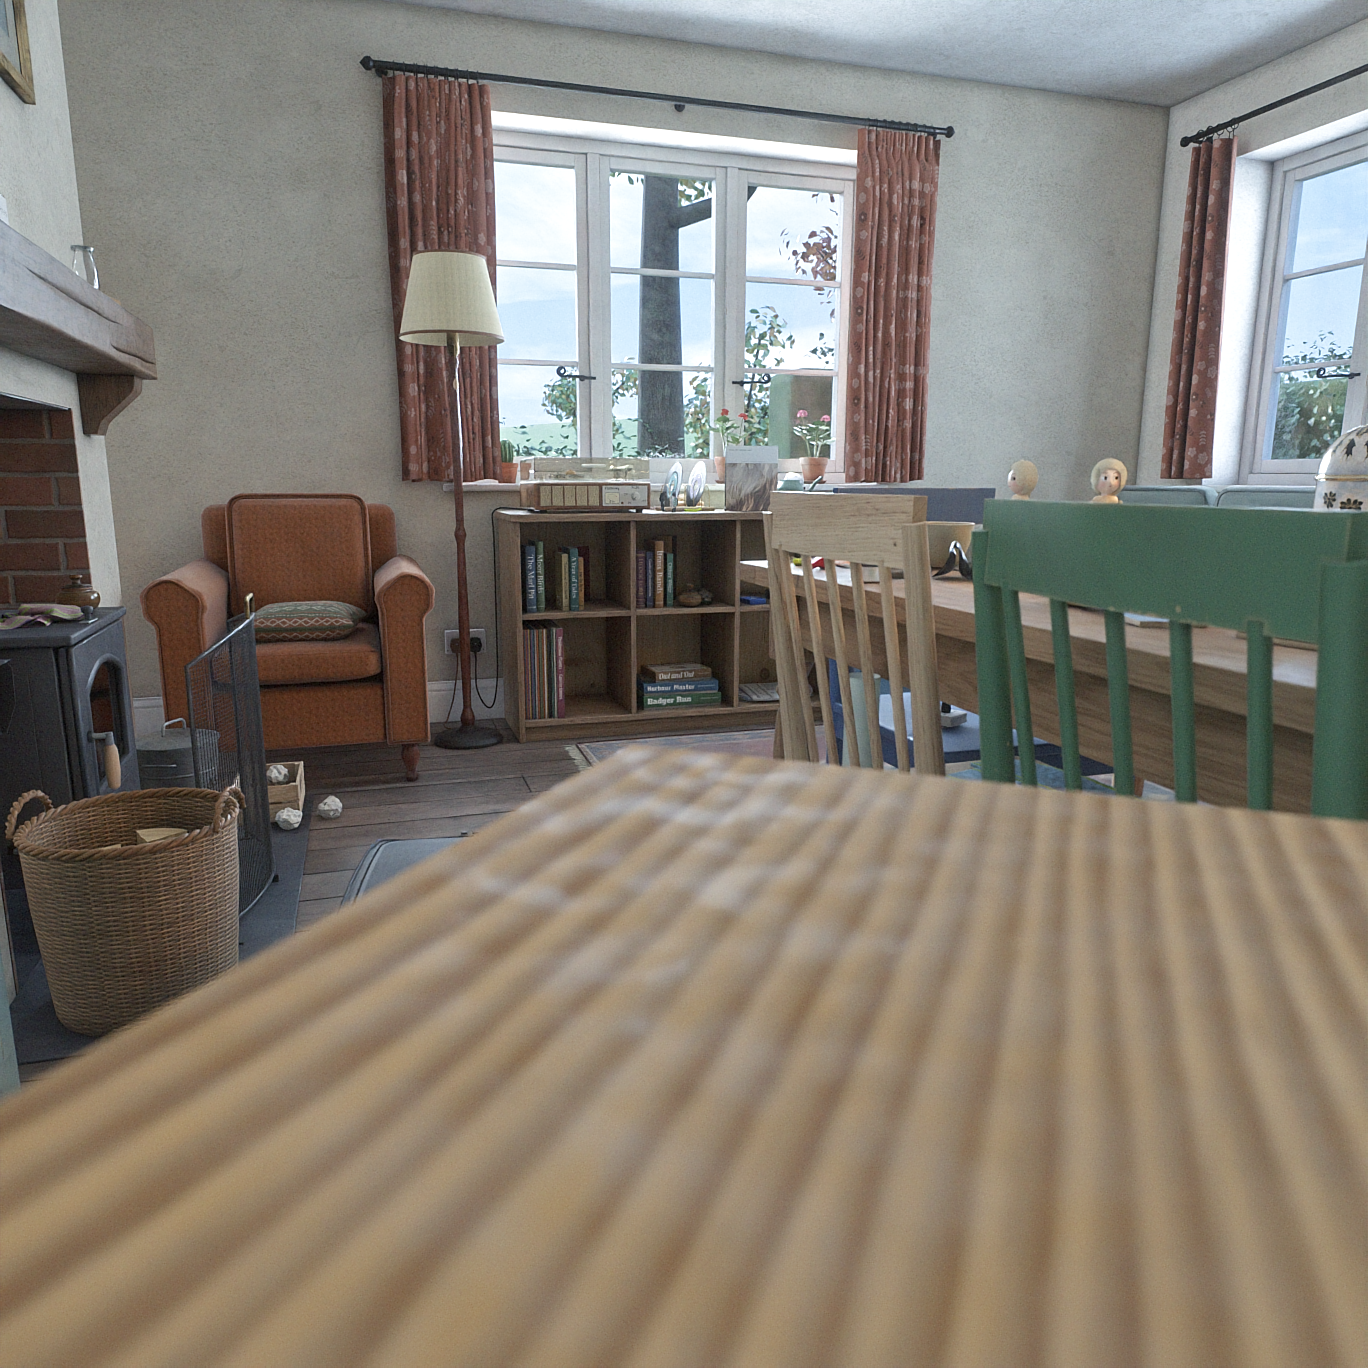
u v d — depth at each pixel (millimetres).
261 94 3224
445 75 3306
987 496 2107
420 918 258
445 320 3062
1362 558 569
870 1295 139
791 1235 150
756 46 3613
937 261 4021
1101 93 4043
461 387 3504
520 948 242
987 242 4070
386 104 3302
